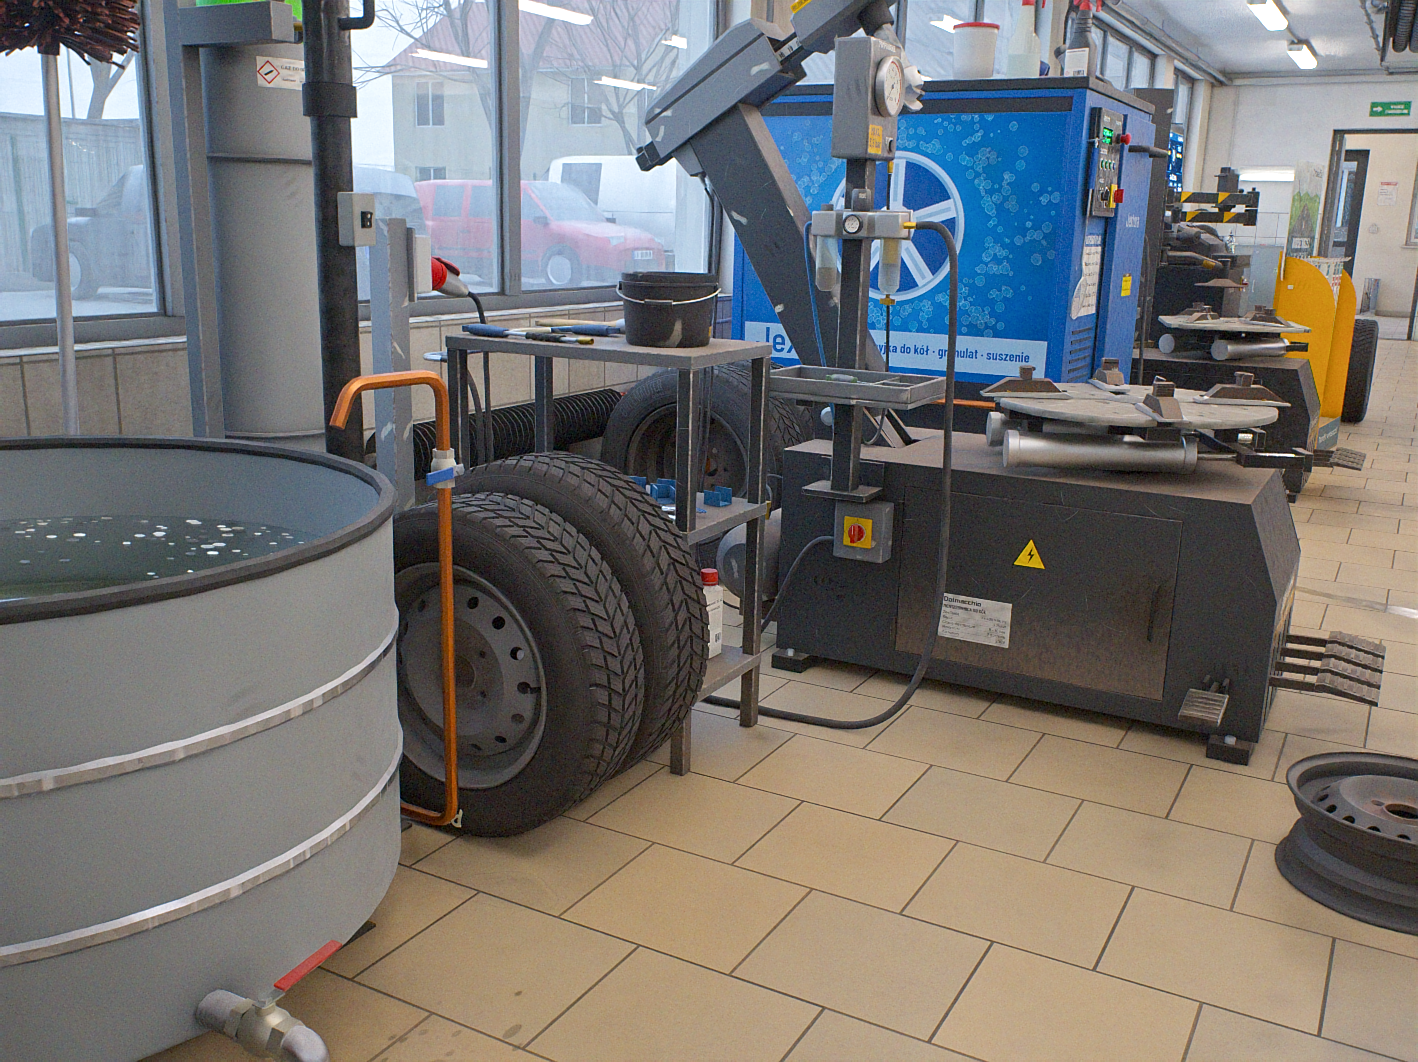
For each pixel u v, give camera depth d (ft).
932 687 9.708
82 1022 4.402
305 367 7.939
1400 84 41.373
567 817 7.476
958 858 7.100
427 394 11.358
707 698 9.275
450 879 6.744
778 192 10.072
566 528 6.912
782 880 6.824
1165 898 6.731
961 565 9.266
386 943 6.140
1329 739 8.900
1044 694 9.149
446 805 6.774
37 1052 4.344
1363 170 55.135
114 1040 4.481
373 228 6.479
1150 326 20.251
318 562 4.840
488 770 7.113
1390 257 54.555
